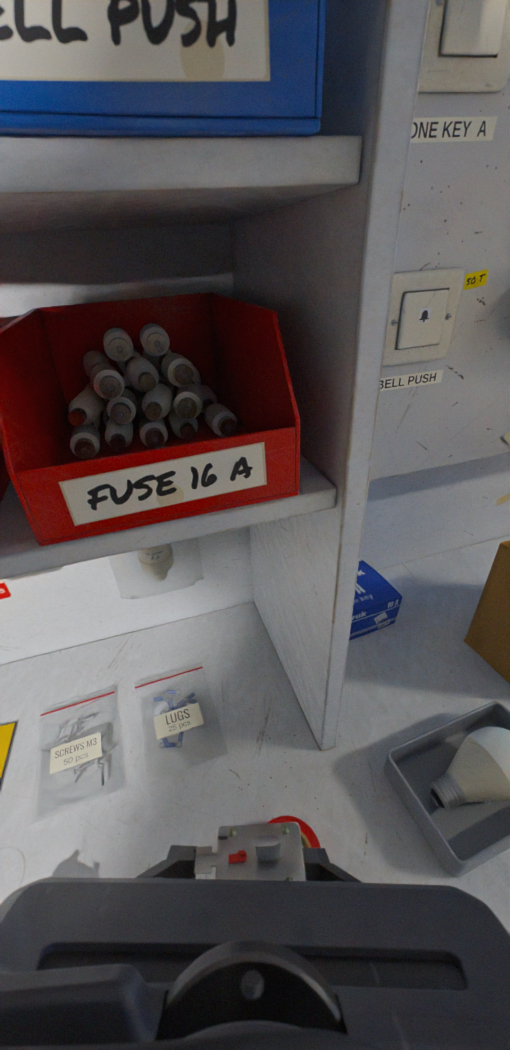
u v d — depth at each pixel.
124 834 0.393
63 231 0.348
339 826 0.389
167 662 0.559
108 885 0.173
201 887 0.173
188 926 0.152
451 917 0.160
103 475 0.221
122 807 0.413
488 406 0.494
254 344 0.283
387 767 0.413
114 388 0.293
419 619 0.597
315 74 0.157
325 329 0.244
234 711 0.494
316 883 0.178
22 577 0.510
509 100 0.335
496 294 0.420
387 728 0.466
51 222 0.267
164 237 0.371
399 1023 0.119
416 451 0.498
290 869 0.201
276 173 0.173
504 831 0.378
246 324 0.292
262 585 0.562
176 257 0.382
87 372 0.345
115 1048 0.076
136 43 0.138
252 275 0.347
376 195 0.182
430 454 0.507
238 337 0.319
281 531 0.421
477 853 0.341
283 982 0.121
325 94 0.198
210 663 0.554
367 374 0.226
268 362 0.263
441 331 0.412
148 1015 0.117
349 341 0.222
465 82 0.313
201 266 0.391
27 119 0.140
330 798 0.409
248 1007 0.120
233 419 0.341
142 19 0.136
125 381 0.359
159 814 0.406
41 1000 0.114
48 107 0.140
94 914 0.157
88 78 0.139
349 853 0.372
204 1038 0.079
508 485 0.685
